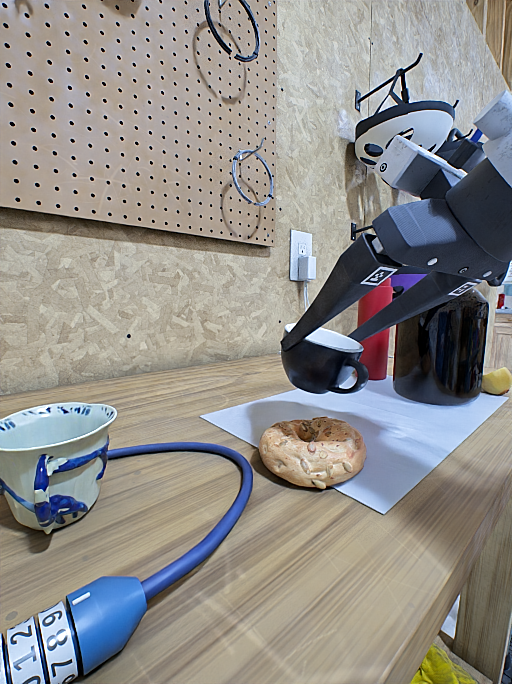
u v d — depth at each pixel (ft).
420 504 0.699
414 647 0.434
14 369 1.559
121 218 1.749
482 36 5.373
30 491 0.567
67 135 1.538
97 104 1.608
